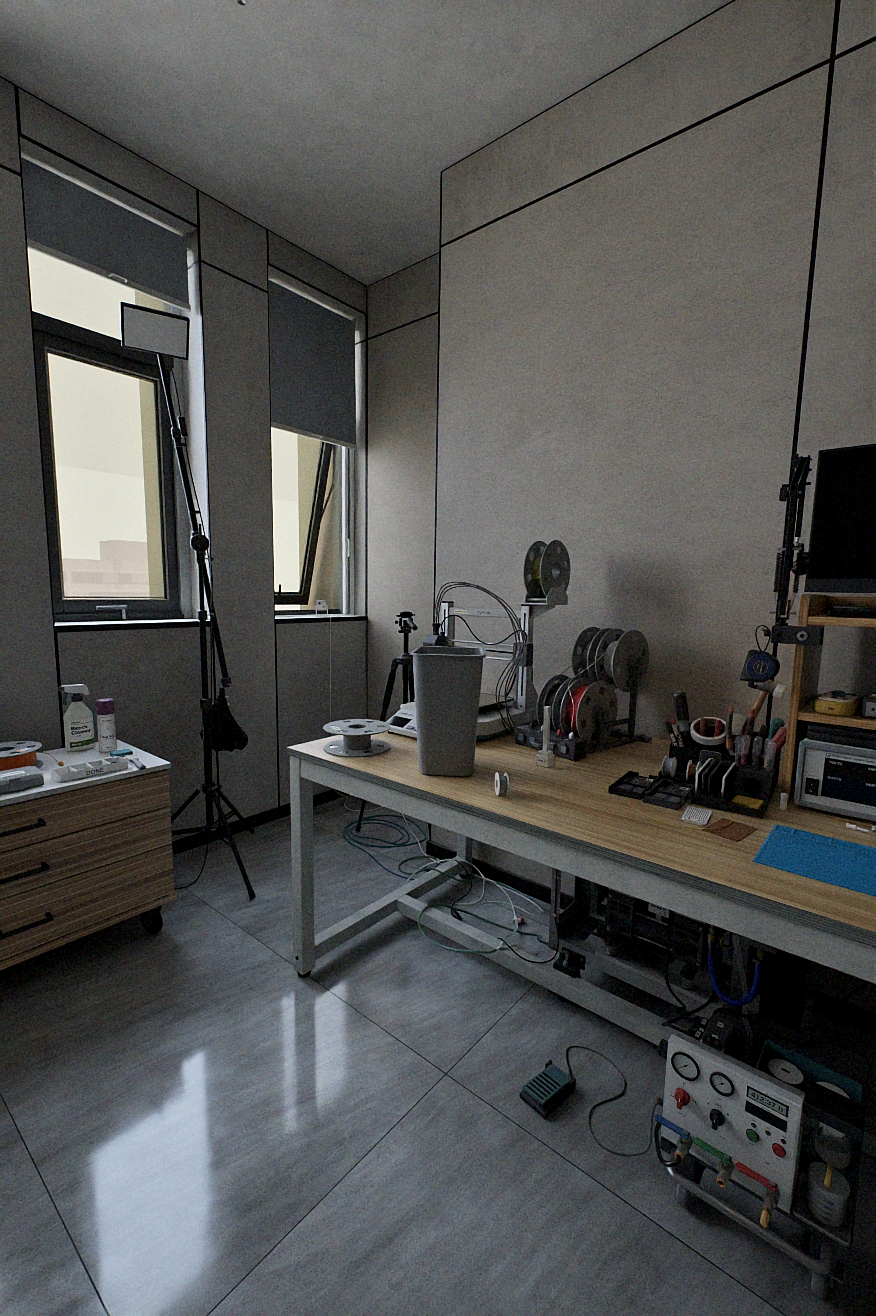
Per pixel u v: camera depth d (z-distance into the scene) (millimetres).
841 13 1459
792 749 1322
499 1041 1563
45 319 2203
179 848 2624
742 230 1641
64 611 2372
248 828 2804
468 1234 1092
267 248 2680
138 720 2437
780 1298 1002
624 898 1645
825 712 1281
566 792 1371
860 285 1484
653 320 1818
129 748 2092
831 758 1240
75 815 1725
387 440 3162
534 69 1831
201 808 2701
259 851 2661
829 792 1247
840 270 1507
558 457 2070
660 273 1792
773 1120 958
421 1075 1449
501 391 2196
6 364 1976
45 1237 1074
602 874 1097
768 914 916
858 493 1374
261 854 2632
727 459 1719
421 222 2603
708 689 1813
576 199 1942
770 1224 1120
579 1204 1150
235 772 2822
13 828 1606
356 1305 981
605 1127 1317
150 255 2362
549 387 2068
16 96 1927
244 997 1712
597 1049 1542
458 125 2057
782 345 1604
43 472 2091
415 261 2912
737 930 949
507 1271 1034
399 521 3159
